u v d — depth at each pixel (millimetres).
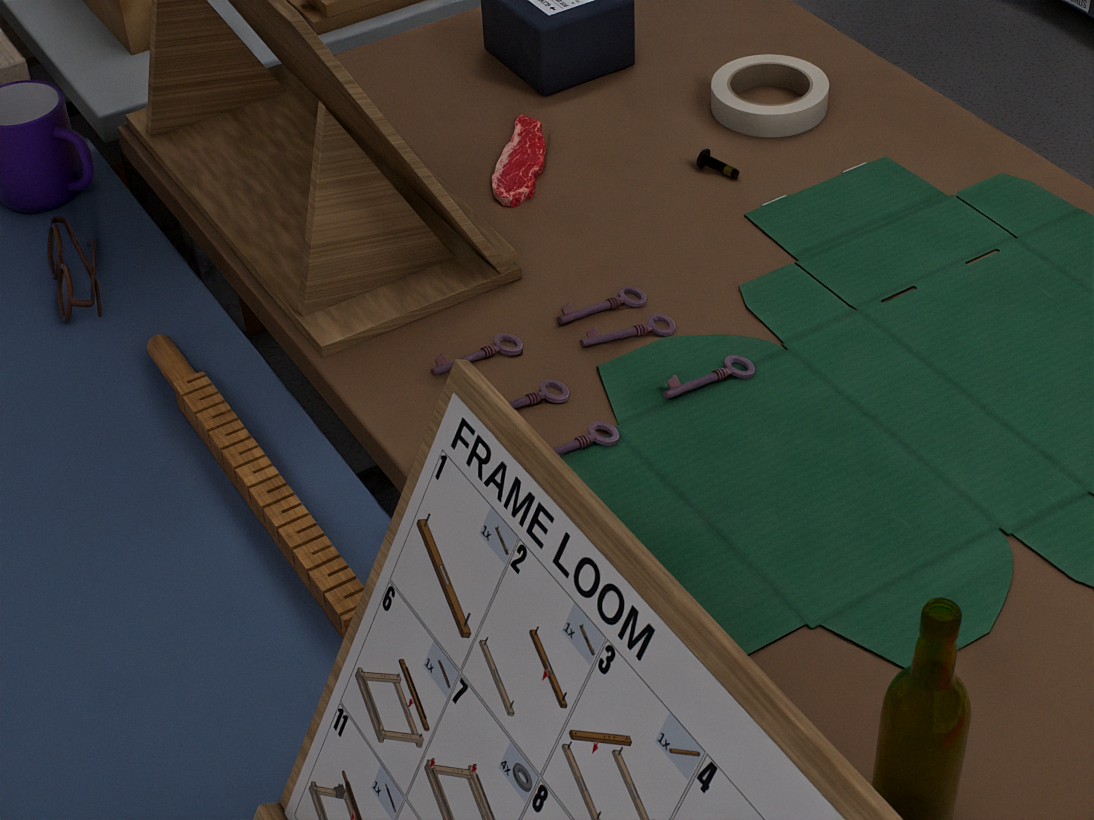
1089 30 3453
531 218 1544
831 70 1714
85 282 1501
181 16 1601
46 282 1504
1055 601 1171
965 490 1252
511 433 877
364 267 1435
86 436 1347
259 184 1584
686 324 1418
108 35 1879
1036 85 3305
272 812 1033
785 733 727
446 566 916
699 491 1264
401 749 943
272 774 1092
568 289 1462
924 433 1300
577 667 831
